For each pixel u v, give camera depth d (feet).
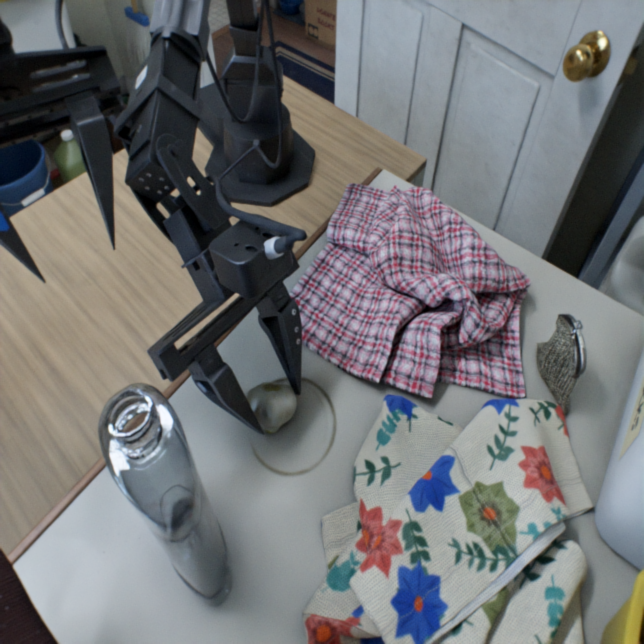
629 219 2.624
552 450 1.427
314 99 3.327
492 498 1.313
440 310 1.685
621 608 1.121
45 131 1.152
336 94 5.030
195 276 1.296
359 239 1.873
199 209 1.224
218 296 1.242
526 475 1.315
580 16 2.741
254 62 2.373
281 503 1.362
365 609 1.124
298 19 10.070
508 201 3.725
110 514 1.331
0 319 2.185
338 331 1.693
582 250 4.295
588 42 2.735
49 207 2.624
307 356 1.647
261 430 1.395
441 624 1.146
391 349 1.650
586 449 1.480
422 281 1.633
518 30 3.081
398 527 1.229
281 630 1.184
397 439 1.397
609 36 2.657
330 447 1.460
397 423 1.420
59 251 2.437
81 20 7.146
